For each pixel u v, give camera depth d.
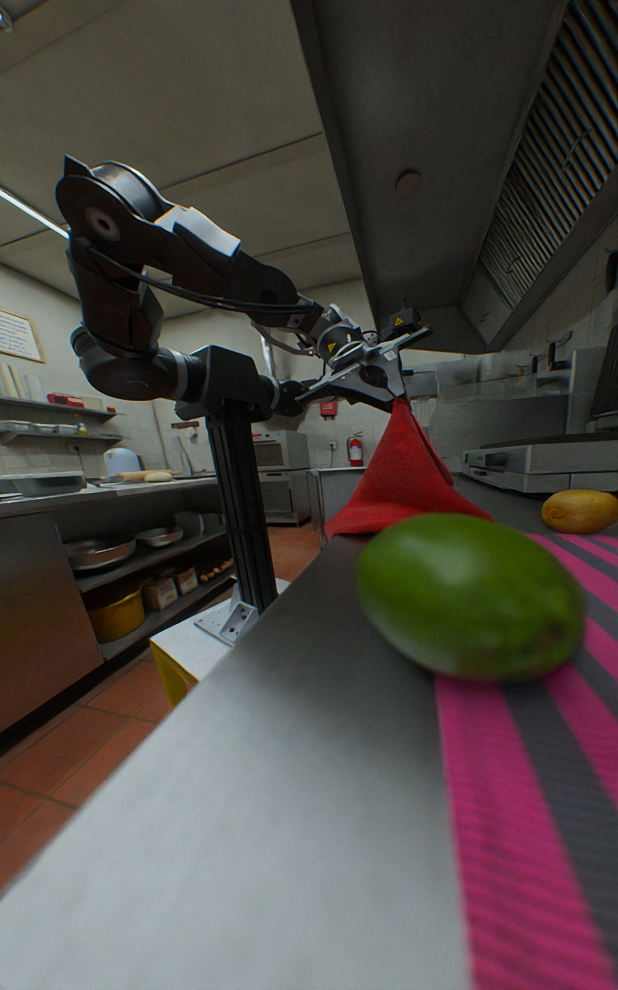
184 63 1.244
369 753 0.063
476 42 0.626
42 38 1.147
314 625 0.113
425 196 0.993
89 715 0.821
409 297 1.621
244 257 0.260
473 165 0.894
